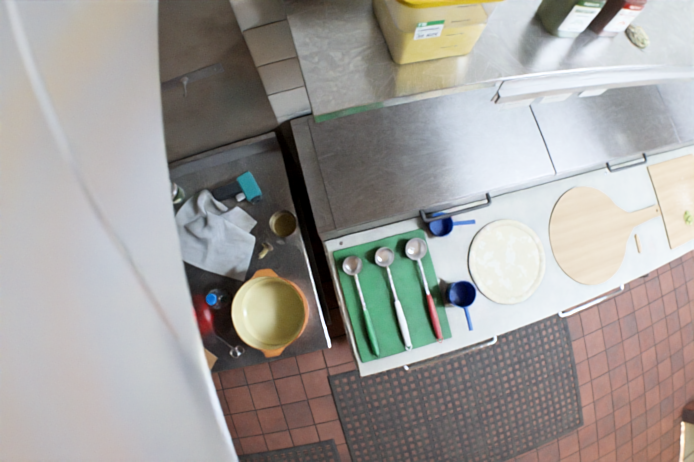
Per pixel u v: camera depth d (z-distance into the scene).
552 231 1.293
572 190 1.309
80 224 0.110
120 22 0.160
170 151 1.195
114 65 0.151
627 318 2.132
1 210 0.071
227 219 1.301
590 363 2.096
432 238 1.298
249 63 0.872
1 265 0.068
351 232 1.294
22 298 0.073
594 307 2.149
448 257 1.289
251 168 1.342
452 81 0.647
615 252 1.274
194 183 1.336
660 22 0.687
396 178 1.151
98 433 0.085
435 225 1.302
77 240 0.106
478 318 1.258
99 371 0.097
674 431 1.986
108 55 0.146
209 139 1.205
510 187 1.177
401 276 1.271
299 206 1.995
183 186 1.335
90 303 0.105
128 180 0.152
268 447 2.047
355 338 1.245
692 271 2.169
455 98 1.190
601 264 1.269
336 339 2.142
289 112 1.197
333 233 1.216
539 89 0.690
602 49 0.665
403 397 2.085
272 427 2.066
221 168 1.343
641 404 2.038
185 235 1.307
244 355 1.249
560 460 2.003
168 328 0.157
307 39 0.661
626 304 2.146
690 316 2.119
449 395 2.083
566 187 1.323
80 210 0.112
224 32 0.731
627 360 2.090
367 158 1.161
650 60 0.665
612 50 0.665
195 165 1.285
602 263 1.269
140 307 0.138
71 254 0.101
